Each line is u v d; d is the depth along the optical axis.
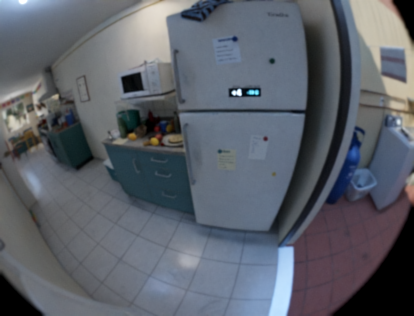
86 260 0.789
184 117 0.831
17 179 1.119
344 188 0.834
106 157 2.587
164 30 1.324
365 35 0.469
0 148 0.877
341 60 0.335
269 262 0.731
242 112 0.718
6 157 0.971
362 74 0.673
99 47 1.692
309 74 0.704
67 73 2.207
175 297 0.570
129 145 1.249
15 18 0.363
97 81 1.933
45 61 1.926
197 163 0.922
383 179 0.462
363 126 0.820
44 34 1.010
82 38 1.752
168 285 0.685
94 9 1.092
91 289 0.484
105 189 1.908
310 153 0.719
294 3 0.396
